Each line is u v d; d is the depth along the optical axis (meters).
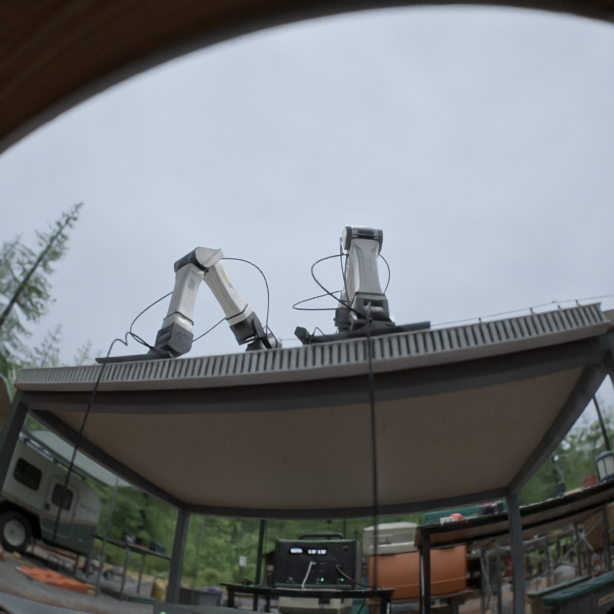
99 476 5.015
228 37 0.180
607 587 0.846
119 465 1.054
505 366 0.518
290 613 1.764
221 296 1.101
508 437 0.778
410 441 0.778
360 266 0.852
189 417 0.746
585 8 0.128
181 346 0.847
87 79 0.200
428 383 0.540
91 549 3.113
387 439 0.771
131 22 0.174
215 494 1.197
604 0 0.121
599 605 0.806
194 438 0.827
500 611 1.474
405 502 1.179
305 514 1.250
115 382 0.645
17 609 0.413
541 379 0.595
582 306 0.494
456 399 0.643
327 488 1.049
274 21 0.173
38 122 0.212
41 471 4.143
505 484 1.082
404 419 0.701
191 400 0.628
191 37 0.186
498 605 1.510
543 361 0.501
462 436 0.763
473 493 1.133
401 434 0.752
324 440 0.782
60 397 0.709
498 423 0.720
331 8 0.165
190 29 0.182
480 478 1.005
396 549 2.063
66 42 0.177
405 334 0.561
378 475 0.949
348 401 0.582
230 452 0.871
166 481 1.146
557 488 1.922
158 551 3.760
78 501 4.665
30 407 0.751
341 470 0.923
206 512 1.331
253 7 0.172
